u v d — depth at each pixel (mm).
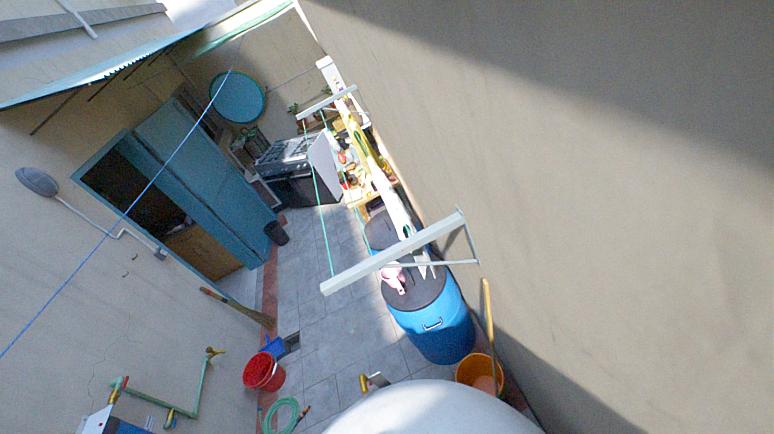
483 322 2075
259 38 4783
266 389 2694
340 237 3935
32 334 1545
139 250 2394
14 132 1950
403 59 685
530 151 364
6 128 1917
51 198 1963
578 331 507
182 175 3273
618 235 288
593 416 677
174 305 2446
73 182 2158
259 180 4551
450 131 623
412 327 2013
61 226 1936
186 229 3688
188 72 4772
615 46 197
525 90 312
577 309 466
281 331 3229
